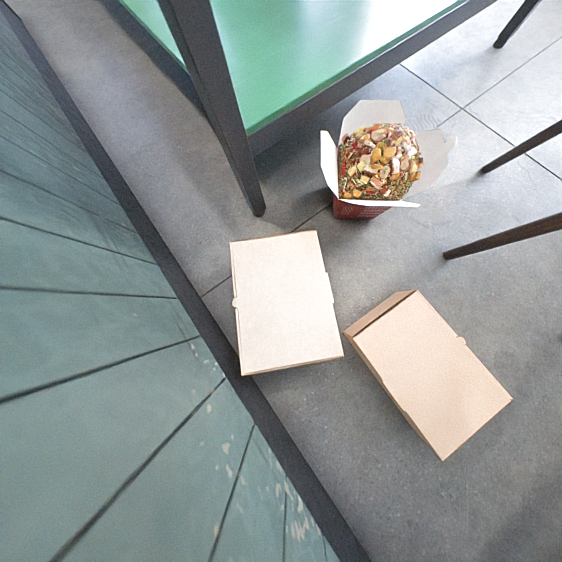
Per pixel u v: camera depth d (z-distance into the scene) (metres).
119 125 0.560
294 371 0.383
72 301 0.162
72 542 0.091
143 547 0.105
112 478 0.112
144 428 0.145
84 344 0.148
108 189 0.372
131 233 0.333
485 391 0.303
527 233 0.293
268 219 0.472
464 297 0.414
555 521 0.317
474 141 0.522
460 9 0.338
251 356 0.314
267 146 0.301
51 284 0.157
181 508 0.132
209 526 0.139
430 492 0.330
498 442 0.346
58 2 0.727
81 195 0.279
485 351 0.386
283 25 0.304
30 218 0.181
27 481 0.088
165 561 0.109
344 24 0.302
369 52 0.284
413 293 0.344
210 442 0.188
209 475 0.165
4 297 0.125
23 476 0.088
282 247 0.365
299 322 0.329
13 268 0.141
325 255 0.445
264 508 0.191
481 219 0.461
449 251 0.420
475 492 0.329
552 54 0.605
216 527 0.142
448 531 0.316
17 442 0.093
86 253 0.212
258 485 0.204
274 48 0.291
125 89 0.599
